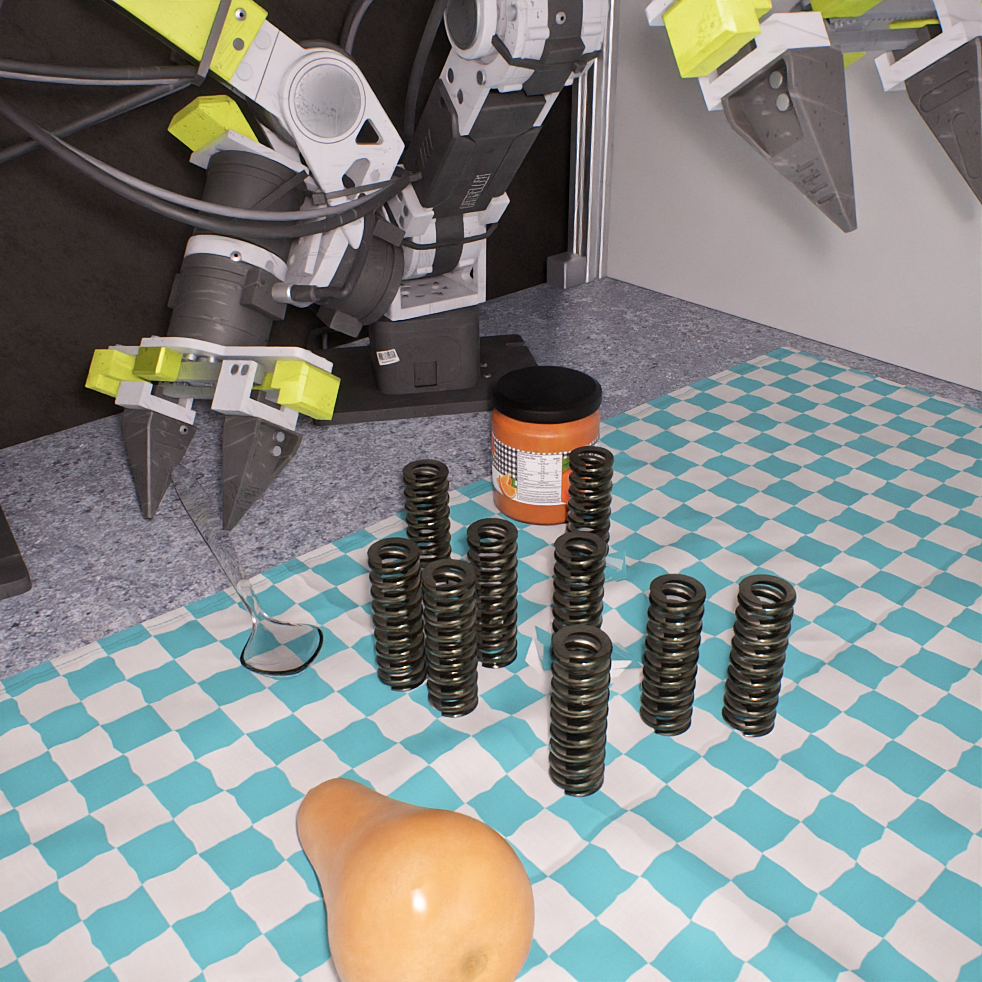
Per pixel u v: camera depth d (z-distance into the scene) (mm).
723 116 862
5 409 986
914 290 786
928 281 775
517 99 595
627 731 458
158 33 499
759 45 346
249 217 483
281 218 493
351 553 588
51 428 1024
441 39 1175
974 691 478
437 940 305
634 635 518
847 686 482
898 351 813
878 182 778
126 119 965
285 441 554
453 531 608
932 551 582
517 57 532
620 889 384
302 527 616
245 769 441
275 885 388
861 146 779
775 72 344
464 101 585
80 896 385
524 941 322
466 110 586
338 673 496
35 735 461
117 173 457
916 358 803
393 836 326
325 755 448
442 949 306
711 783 430
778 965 350
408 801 421
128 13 498
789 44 339
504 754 441
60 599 554
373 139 1161
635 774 435
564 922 372
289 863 397
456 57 580
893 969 354
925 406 750
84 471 682
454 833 326
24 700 482
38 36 887
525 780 433
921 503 629
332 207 515
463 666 453
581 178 976
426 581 436
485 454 695
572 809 418
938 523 608
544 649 495
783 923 366
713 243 914
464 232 707
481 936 311
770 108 353
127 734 461
